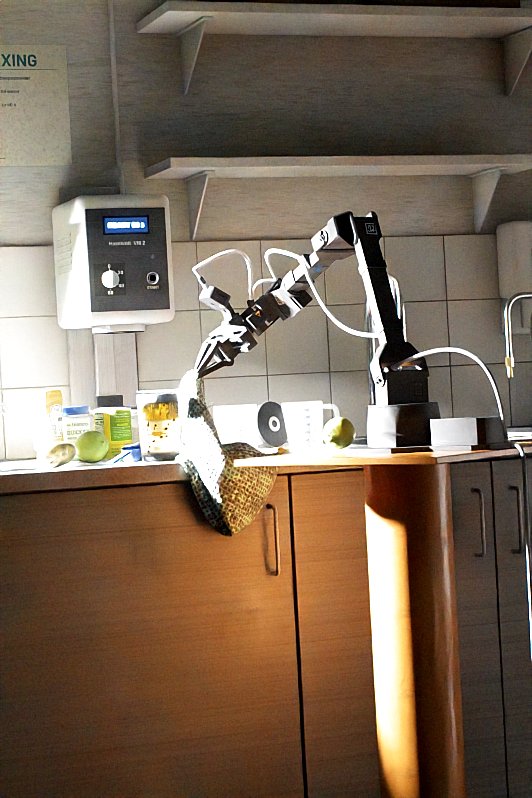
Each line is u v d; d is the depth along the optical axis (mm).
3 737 3358
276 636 3538
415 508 3188
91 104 4037
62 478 3377
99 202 3777
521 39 4289
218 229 4134
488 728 3689
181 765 3472
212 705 3494
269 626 3533
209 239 4127
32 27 3993
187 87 4073
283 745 3541
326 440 3630
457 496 3668
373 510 3224
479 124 4354
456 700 3227
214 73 4133
